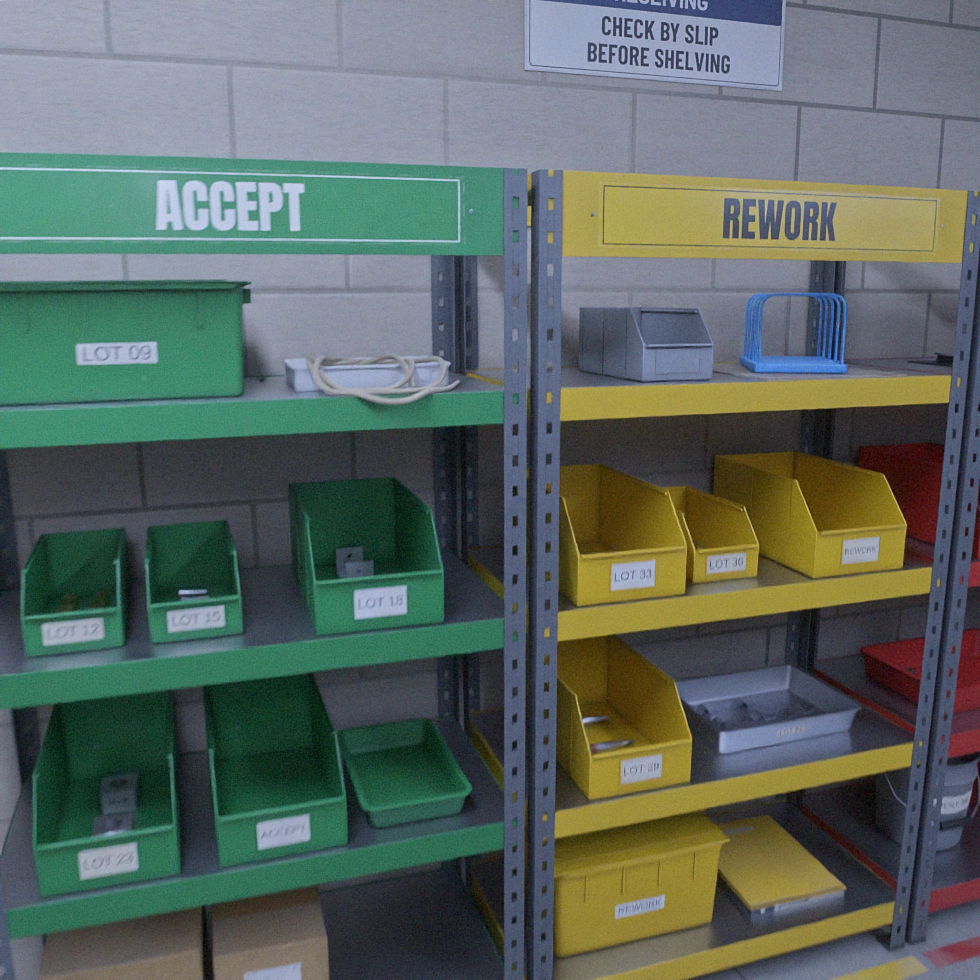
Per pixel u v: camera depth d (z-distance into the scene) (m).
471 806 1.670
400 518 1.791
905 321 2.211
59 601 1.615
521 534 1.511
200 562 1.696
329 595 1.451
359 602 1.468
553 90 1.833
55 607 1.583
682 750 1.724
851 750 1.863
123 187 1.228
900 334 2.214
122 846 1.426
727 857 2.085
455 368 1.843
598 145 1.885
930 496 1.973
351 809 1.661
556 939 1.806
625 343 1.647
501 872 2.093
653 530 1.750
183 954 1.543
